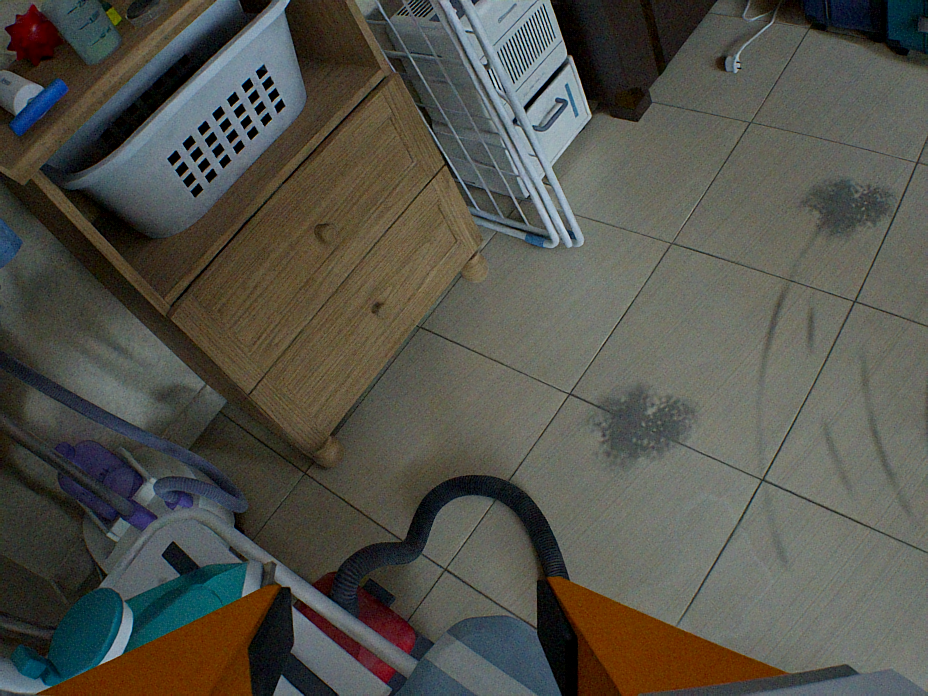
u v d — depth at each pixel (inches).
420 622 52.21
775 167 64.72
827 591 43.69
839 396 50.78
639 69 71.34
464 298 68.55
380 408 64.64
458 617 51.49
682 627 45.83
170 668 3.97
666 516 50.58
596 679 4.16
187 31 53.95
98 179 42.09
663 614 46.79
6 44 46.84
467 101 64.35
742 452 51.20
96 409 50.99
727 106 71.24
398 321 61.38
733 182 65.43
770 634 43.53
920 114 62.29
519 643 13.57
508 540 53.66
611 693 3.80
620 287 63.17
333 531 59.11
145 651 4.22
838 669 3.37
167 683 3.75
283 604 5.48
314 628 15.66
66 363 58.36
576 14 67.12
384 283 59.29
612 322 61.43
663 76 77.01
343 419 65.35
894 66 66.71
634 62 70.33
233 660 4.21
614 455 54.56
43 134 35.98
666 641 4.33
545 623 5.50
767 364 54.33
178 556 17.86
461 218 62.98
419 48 62.20
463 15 58.68
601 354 60.03
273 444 66.47
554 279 66.17
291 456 64.97
